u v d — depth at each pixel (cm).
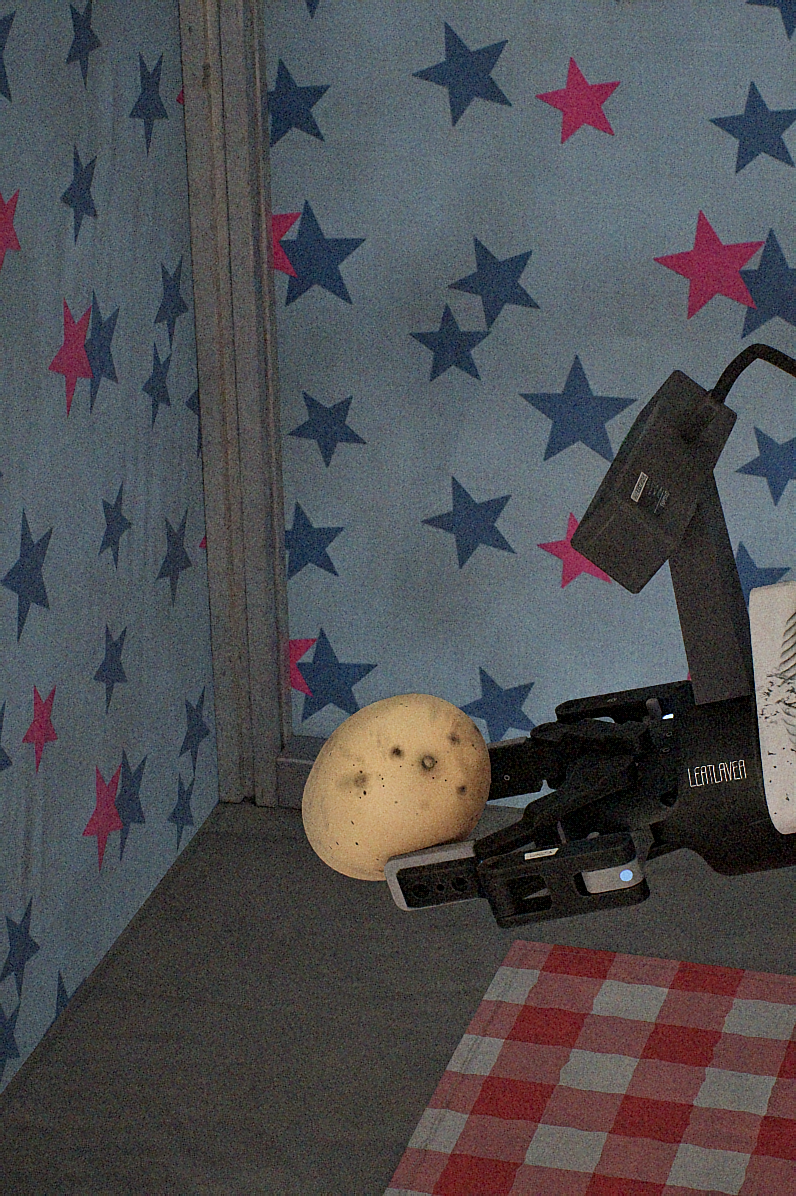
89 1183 159.8
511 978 177.9
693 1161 160.3
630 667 191.4
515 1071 168.7
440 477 190.0
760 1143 161.7
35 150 160.1
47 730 169.4
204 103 180.3
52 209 163.1
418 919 184.6
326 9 180.0
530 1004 175.1
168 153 179.2
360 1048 171.4
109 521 175.6
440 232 183.5
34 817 168.8
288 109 183.2
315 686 198.5
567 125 178.6
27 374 161.9
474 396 187.1
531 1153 161.3
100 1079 169.0
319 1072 169.2
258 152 183.2
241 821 196.9
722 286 179.8
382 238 184.8
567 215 180.8
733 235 178.4
